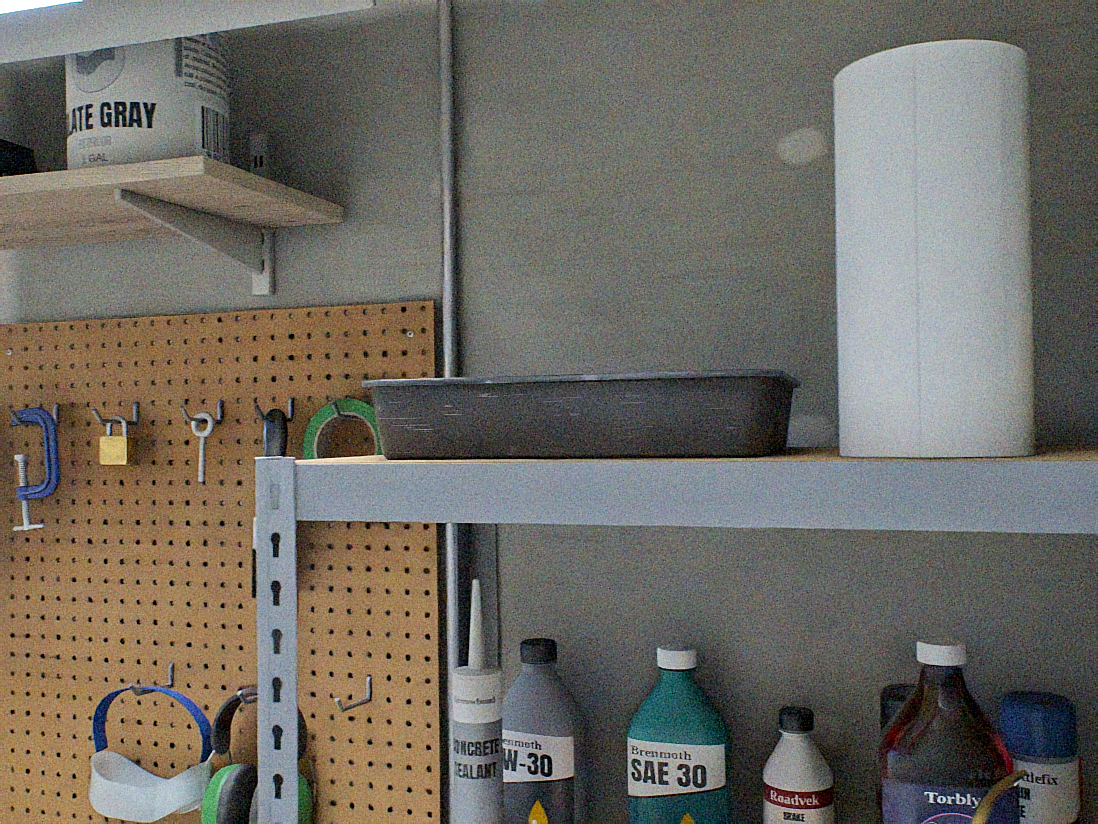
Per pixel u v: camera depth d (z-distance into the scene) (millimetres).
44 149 1474
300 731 1265
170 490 1374
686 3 1184
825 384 1132
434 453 868
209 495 1354
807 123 1140
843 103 779
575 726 1130
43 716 1443
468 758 1054
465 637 1244
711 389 801
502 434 850
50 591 1435
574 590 1222
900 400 737
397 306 1270
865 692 1117
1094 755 1048
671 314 1187
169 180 1077
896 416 738
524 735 1139
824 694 1131
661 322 1191
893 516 708
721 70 1171
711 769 1086
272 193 1161
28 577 1453
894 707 1019
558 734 1123
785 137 1148
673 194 1187
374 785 1275
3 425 1462
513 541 1247
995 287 726
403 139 1296
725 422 801
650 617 1193
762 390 796
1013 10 1076
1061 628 1058
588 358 1218
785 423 976
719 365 1169
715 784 1086
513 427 847
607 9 1213
